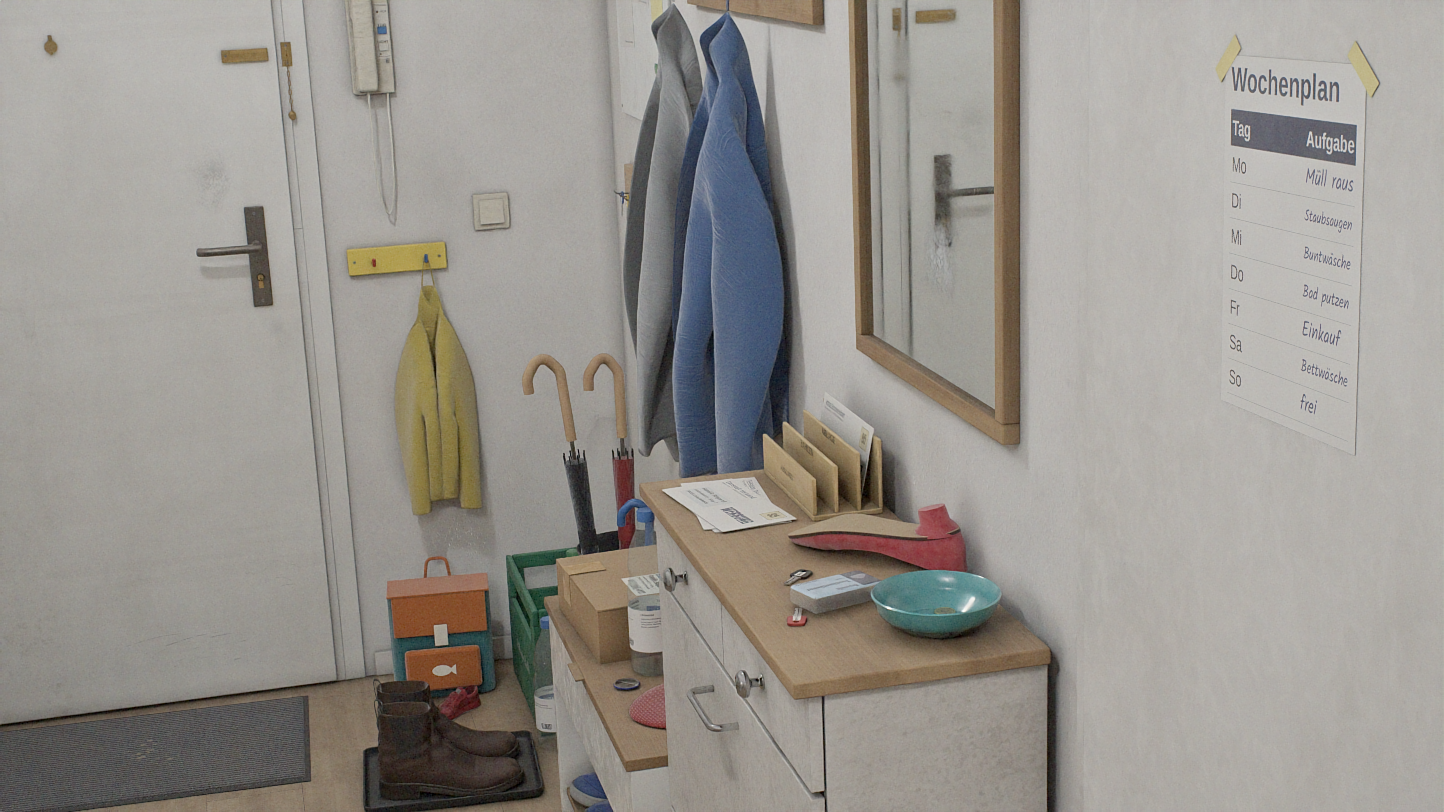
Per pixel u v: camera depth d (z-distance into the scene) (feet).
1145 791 6.338
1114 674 6.481
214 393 14.176
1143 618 6.220
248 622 14.651
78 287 13.759
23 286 13.665
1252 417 5.405
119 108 13.539
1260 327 5.306
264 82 13.739
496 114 14.290
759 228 10.016
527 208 14.515
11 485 13.973
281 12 13.713
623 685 10.788
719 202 10.054
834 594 7.504
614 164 14.586
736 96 10.040
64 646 14.348
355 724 14.181
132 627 14.440
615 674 10.960
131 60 13.483
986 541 7.793
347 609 14.880
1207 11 5.418
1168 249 5.792
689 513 8.829
